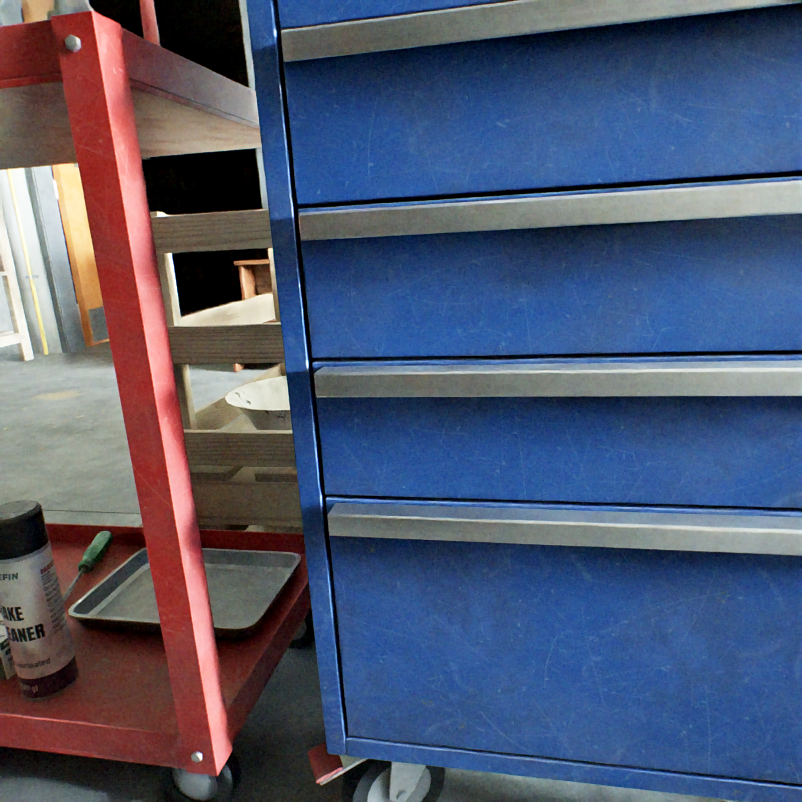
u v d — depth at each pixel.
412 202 0.488
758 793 0.567
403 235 0.495
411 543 0.566
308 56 0.451
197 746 0.656
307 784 0.799
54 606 0.772
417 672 0.602
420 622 0.586
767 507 0.506
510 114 0.458
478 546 0.555
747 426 0.484
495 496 0.539
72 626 0.928
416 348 0.518
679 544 0.494
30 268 4.042
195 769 0.666
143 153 0.922
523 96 0.453
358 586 0.589
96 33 0.482
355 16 0.460
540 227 0.453
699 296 0.466
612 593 0.542
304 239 0.487
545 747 0.597
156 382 0.557
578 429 0.510
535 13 0.417
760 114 0.428
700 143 0.440
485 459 0.532
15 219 4.026
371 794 0.699
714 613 0.529
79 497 1.759
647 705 0.564
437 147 0.473
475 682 0.592
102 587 0.982
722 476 0.498
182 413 1.191
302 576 1.028
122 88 0.512
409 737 0.624
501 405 0.517
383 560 0.576
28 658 0.762
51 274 4.074
